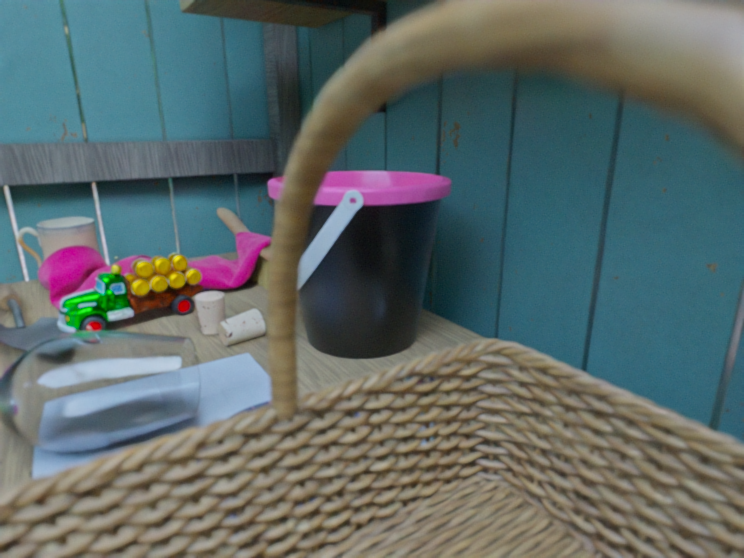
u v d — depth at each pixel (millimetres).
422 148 639
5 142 733
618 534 268
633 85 68
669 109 68
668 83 64
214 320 532
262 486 229
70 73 755
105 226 834
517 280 541
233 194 939
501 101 519
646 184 406
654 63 64
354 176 560
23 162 721
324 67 820
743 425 375
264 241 672
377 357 477
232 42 872
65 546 188
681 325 401
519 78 494
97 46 765
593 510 253
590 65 72
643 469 230
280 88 886
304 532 243
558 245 488
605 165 433
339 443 252
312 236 432
